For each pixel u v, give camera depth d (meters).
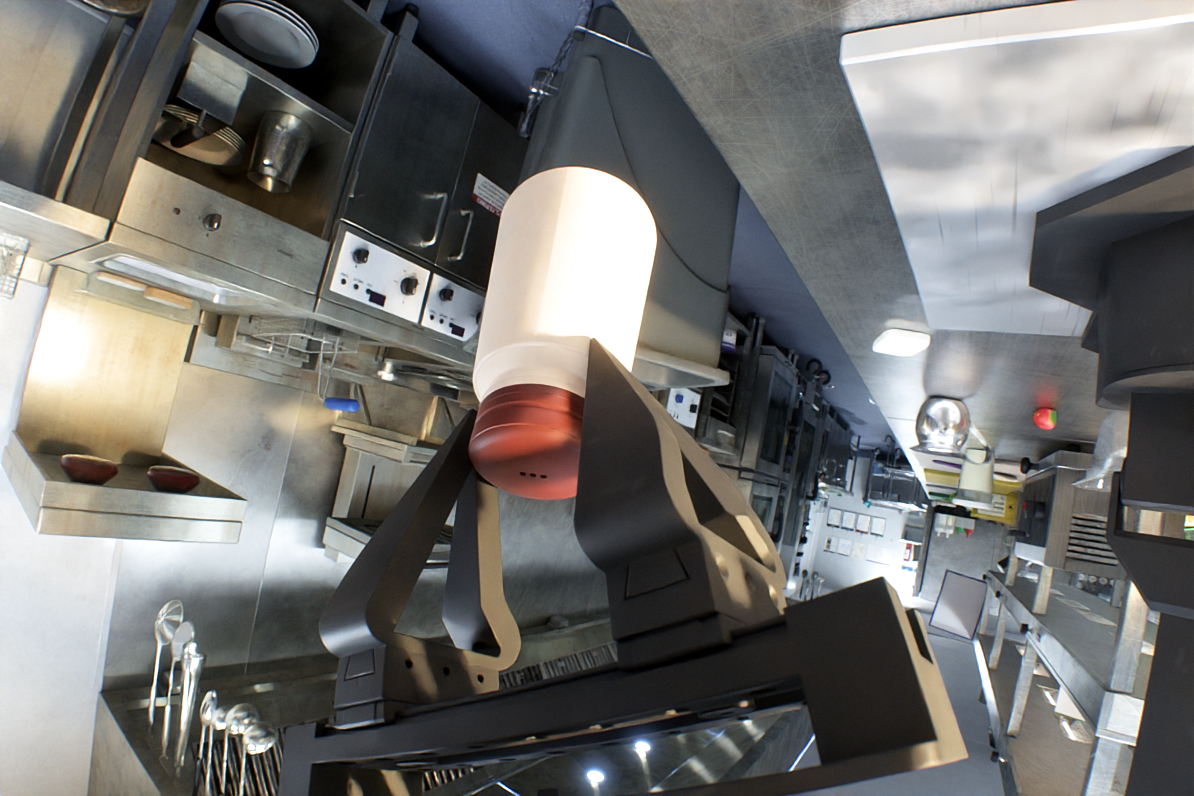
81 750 1.559
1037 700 1.626
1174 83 0.162
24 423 1.290
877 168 0.299
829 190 0.334
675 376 1.421
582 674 0.099
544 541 3.525
